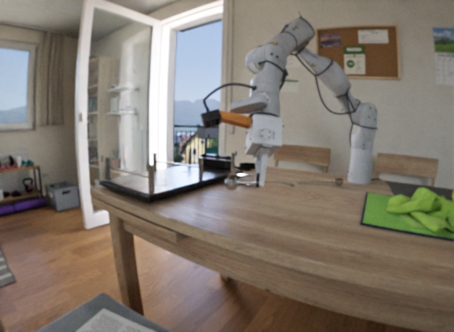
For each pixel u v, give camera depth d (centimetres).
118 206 60.0
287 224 46.7
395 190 73.3
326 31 145.9
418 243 34.3
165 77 261.7
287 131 176.1
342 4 136.1
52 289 110.8
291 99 170.6
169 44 258.0
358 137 83.1
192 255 54.8
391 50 123.6
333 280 33.6
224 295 124.6
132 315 52.6
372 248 34.6
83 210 193.8
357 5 130.3
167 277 139.6
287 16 160.7
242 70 189.9
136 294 77.3
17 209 213.0
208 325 100.8
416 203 45.6
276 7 164.1
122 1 208.4
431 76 112.3
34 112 265.7
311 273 32.8
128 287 74.0
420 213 43.1
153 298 118.2
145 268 147.5
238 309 112.8
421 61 114.3
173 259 162.0
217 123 52.7
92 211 200.0
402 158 121.3
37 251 147.8
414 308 28.3
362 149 82.6
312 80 159.4
